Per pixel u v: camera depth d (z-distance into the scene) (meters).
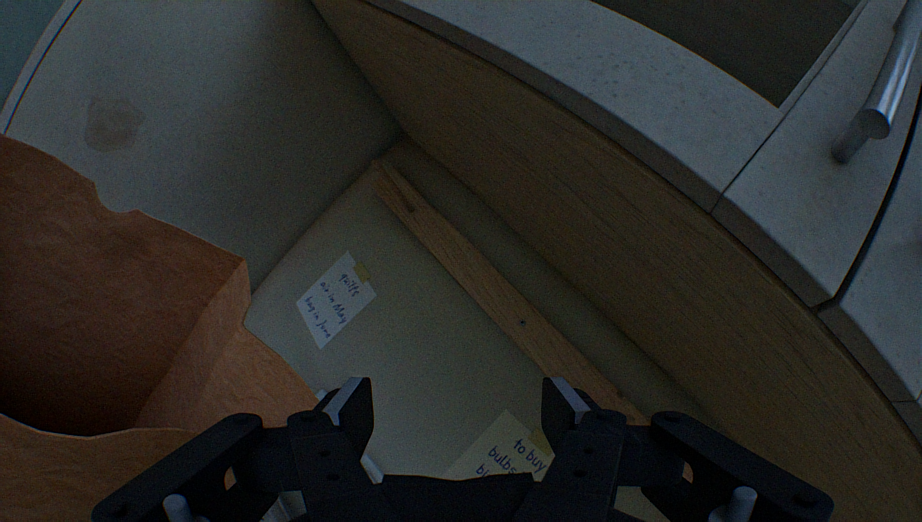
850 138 0.102
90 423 0.183
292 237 0.590
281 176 0.493
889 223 0.104
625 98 0.137
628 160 0.152
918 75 0.116
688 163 0.125
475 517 0.058
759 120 0.125
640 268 0.242
